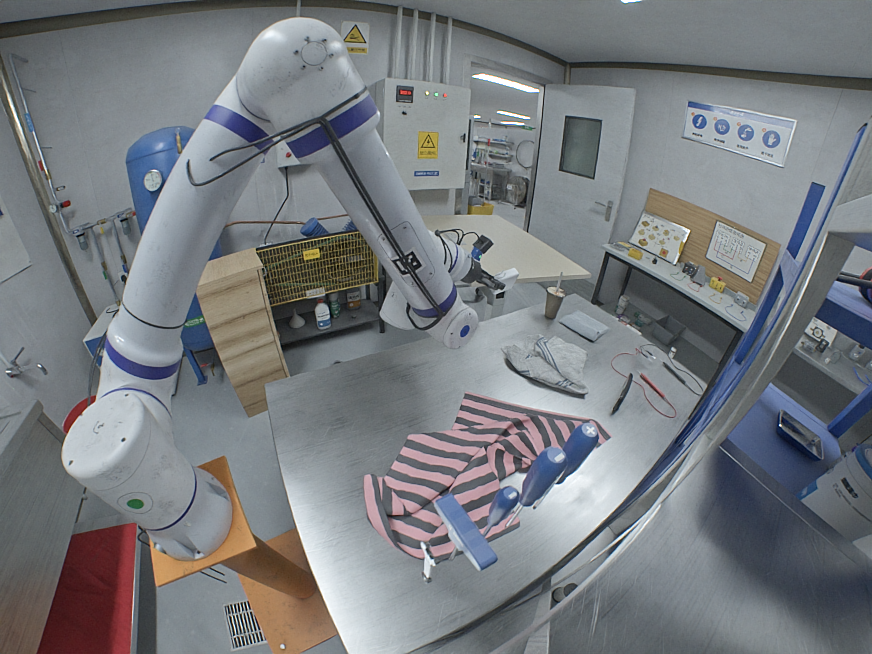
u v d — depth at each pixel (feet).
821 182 2.585
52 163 2.529
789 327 0.638
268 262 5.234
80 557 1.598
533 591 1.333
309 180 5.977
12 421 1.120
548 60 6.750
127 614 1.376
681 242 5.410
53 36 1.578
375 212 1.227
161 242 1.031
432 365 2.678
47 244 2.870
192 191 1.034
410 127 5.833
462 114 6.173
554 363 2.612
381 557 1.307
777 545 0.499
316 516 1.471
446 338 2.111
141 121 3.307
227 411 4.995
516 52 6.247
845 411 1.030
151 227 1.008
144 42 2.527
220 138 1.008
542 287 10.066
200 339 4.752
